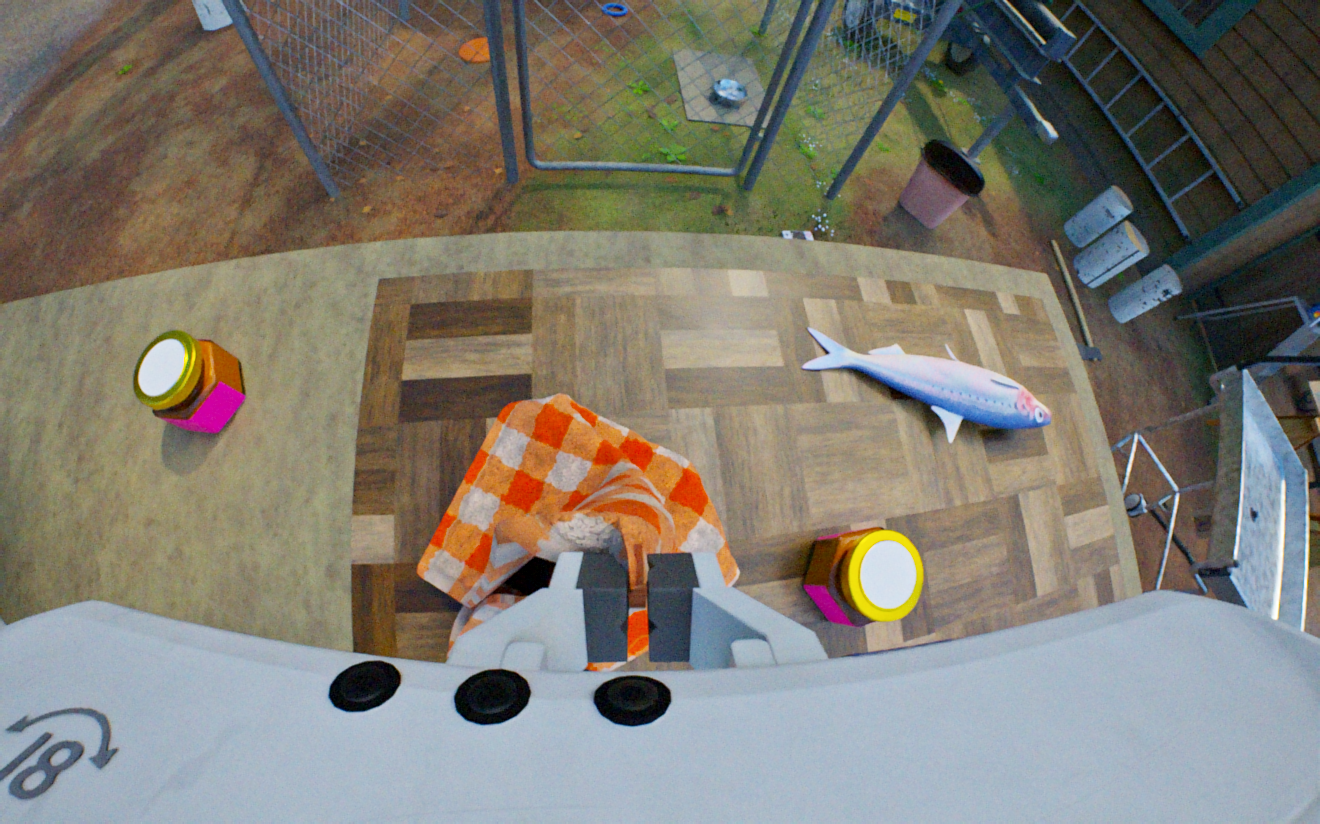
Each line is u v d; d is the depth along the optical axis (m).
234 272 0.296
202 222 1.359
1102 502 0.367
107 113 1.444
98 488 0.225
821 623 0.290
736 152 1.865
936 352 0.379
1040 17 1.524
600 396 0.314
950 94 2.502
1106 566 0.345
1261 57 1.251
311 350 0.290
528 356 0.314
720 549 0.279
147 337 0.266
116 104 1.470
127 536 0.222
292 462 0.265
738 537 0.300
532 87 1.819
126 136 1.420
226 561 0.236
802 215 1.803
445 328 0.311
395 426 0.284
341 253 0.317
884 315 0.380
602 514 0.101
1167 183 2.023
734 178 1.806
